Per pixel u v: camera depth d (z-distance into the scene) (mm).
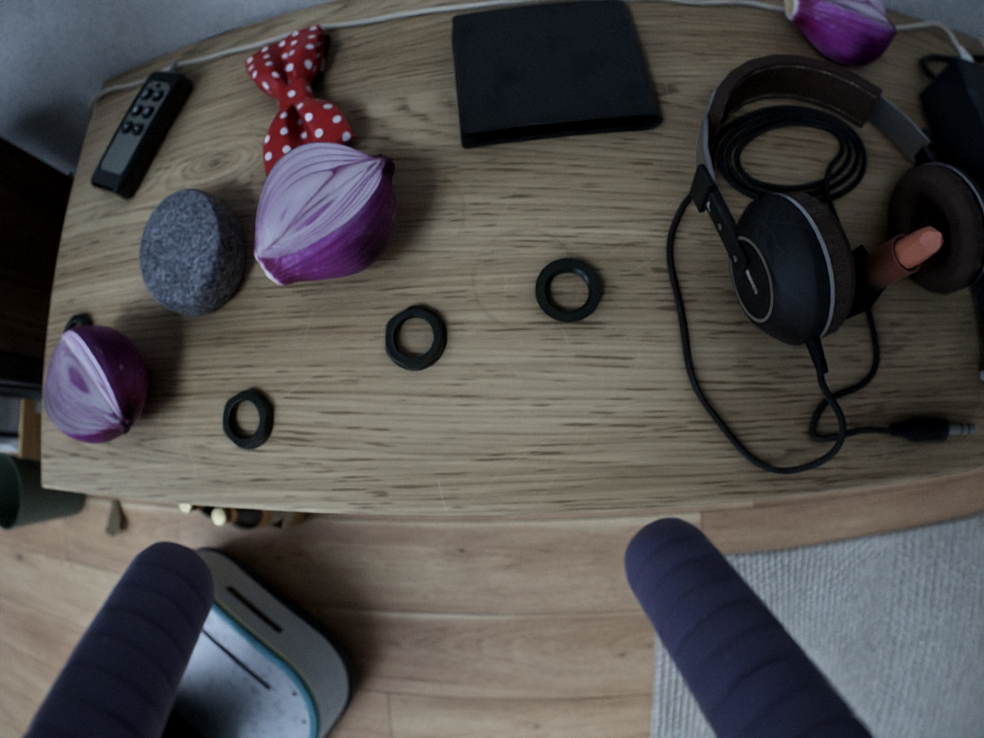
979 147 198
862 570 912
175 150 308
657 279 260
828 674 892
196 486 277
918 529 907
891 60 257
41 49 272
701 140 238
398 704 1004
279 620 902
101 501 1142
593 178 270
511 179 275
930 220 214
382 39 297
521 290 267
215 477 276
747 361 250
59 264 312
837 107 250
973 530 876
